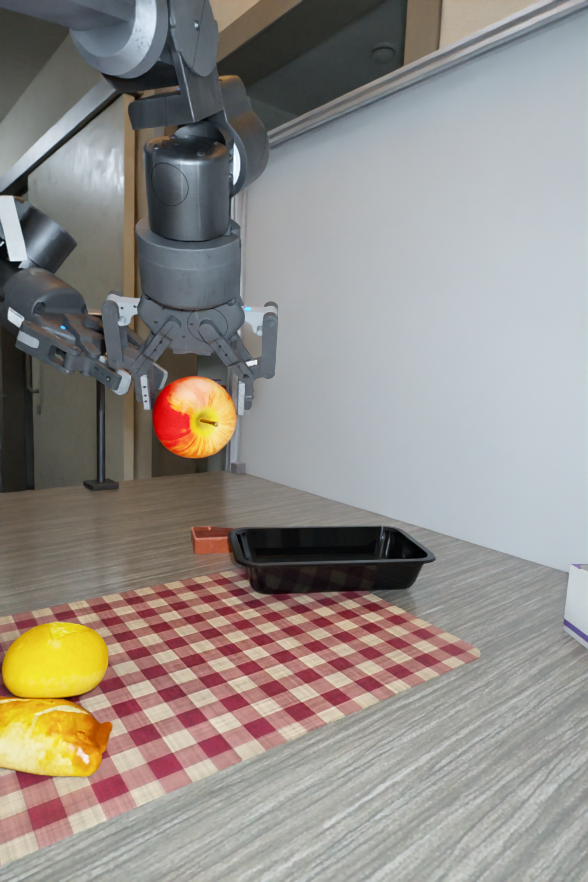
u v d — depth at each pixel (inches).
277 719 18.24
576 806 15.17
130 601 26.57
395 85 39.39
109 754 16.31
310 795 15.16
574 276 31.86
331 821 14.33
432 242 39.13
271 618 25.42
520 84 33.67
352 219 44.87
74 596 27.01
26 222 22.66
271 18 54.51
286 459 53.15
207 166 13.91
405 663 22.03
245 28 57.84
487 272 36.02
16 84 117.76
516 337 34.75
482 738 17.82
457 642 23.91
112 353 18.05
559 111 32.00
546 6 31.18
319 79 110.44
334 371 47.44
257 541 32.13
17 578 28.88
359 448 45.67
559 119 32.03
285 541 32.44
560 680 21.39
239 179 15.94
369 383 44.43
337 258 46.42
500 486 36.15
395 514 43.10
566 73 31.59
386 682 20.64
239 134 15.28
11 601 26.19
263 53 59.94
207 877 12.63
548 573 32.83
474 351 37.06
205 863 12.98
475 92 35.97
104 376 20.12
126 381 20.06
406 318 41.25
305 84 112.65
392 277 42.05
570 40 31.33
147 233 15.31
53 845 13.29
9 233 22.27
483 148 35.76
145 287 16.10
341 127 45.25
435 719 18.69
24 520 38.89
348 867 13.03
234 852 13.31
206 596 27.49
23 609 25.42
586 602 24.02
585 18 30.66
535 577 32.10
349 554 33.03
